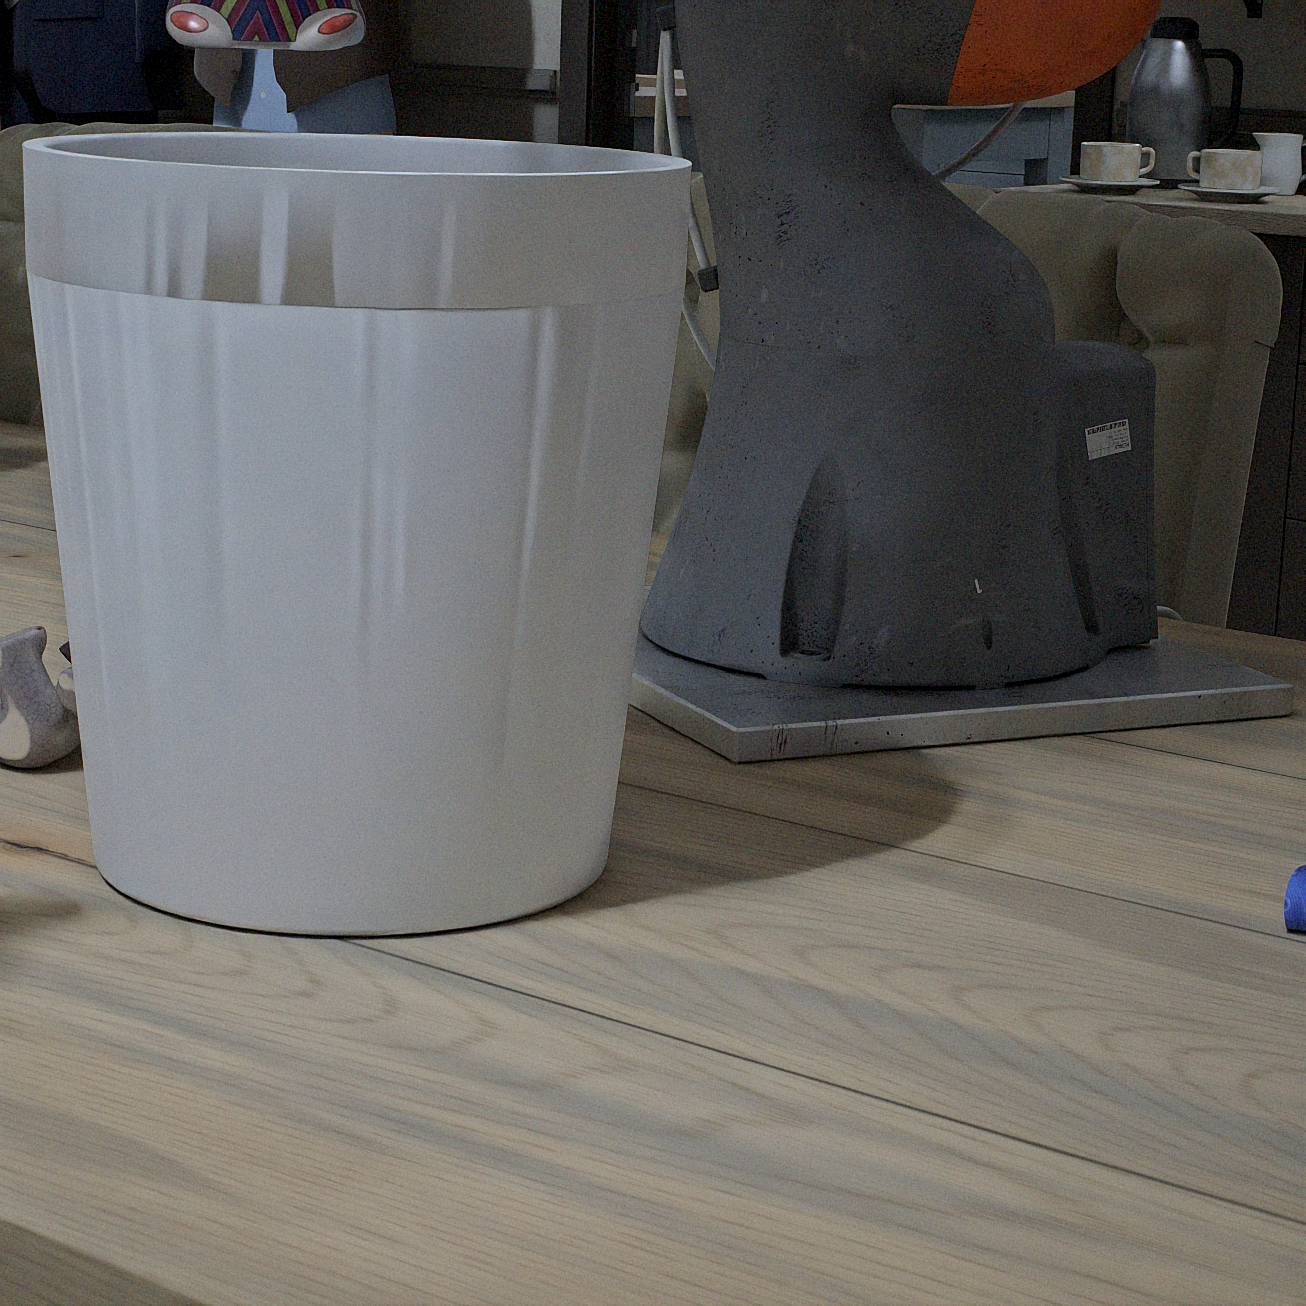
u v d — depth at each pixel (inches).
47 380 42.45
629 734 54.61
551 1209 33.24
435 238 39.34
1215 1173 34.94
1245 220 157.85
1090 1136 35.95
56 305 41.47
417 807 41.82
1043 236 72.92
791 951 42.52
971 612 56.18
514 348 40.23
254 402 39.85
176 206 39.46
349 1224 32.65
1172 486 70.57
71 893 44.04
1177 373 70.66
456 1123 35.66
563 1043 38.49
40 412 94.56
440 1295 30.97
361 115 202.59
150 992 39.87
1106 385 59.44
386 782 41.58
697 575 57.87
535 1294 31.07
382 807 41.69
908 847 47.95
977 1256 32.39
